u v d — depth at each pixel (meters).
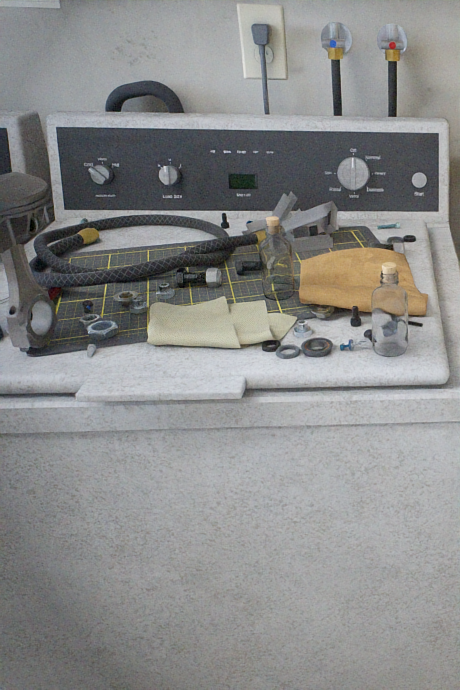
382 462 0.774
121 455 0.736
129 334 0.771
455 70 1.280
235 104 1.269
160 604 0.837
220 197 1.188
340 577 0.846
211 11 1.197
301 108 1.283
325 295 0.817
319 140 1.186
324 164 1.195
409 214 1.228
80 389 0.682
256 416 0.726
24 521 0.763
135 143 1.157
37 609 0.822
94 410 0.704
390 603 0.874
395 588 0.863
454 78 1.286
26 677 0.870
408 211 1.226
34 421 0.703
